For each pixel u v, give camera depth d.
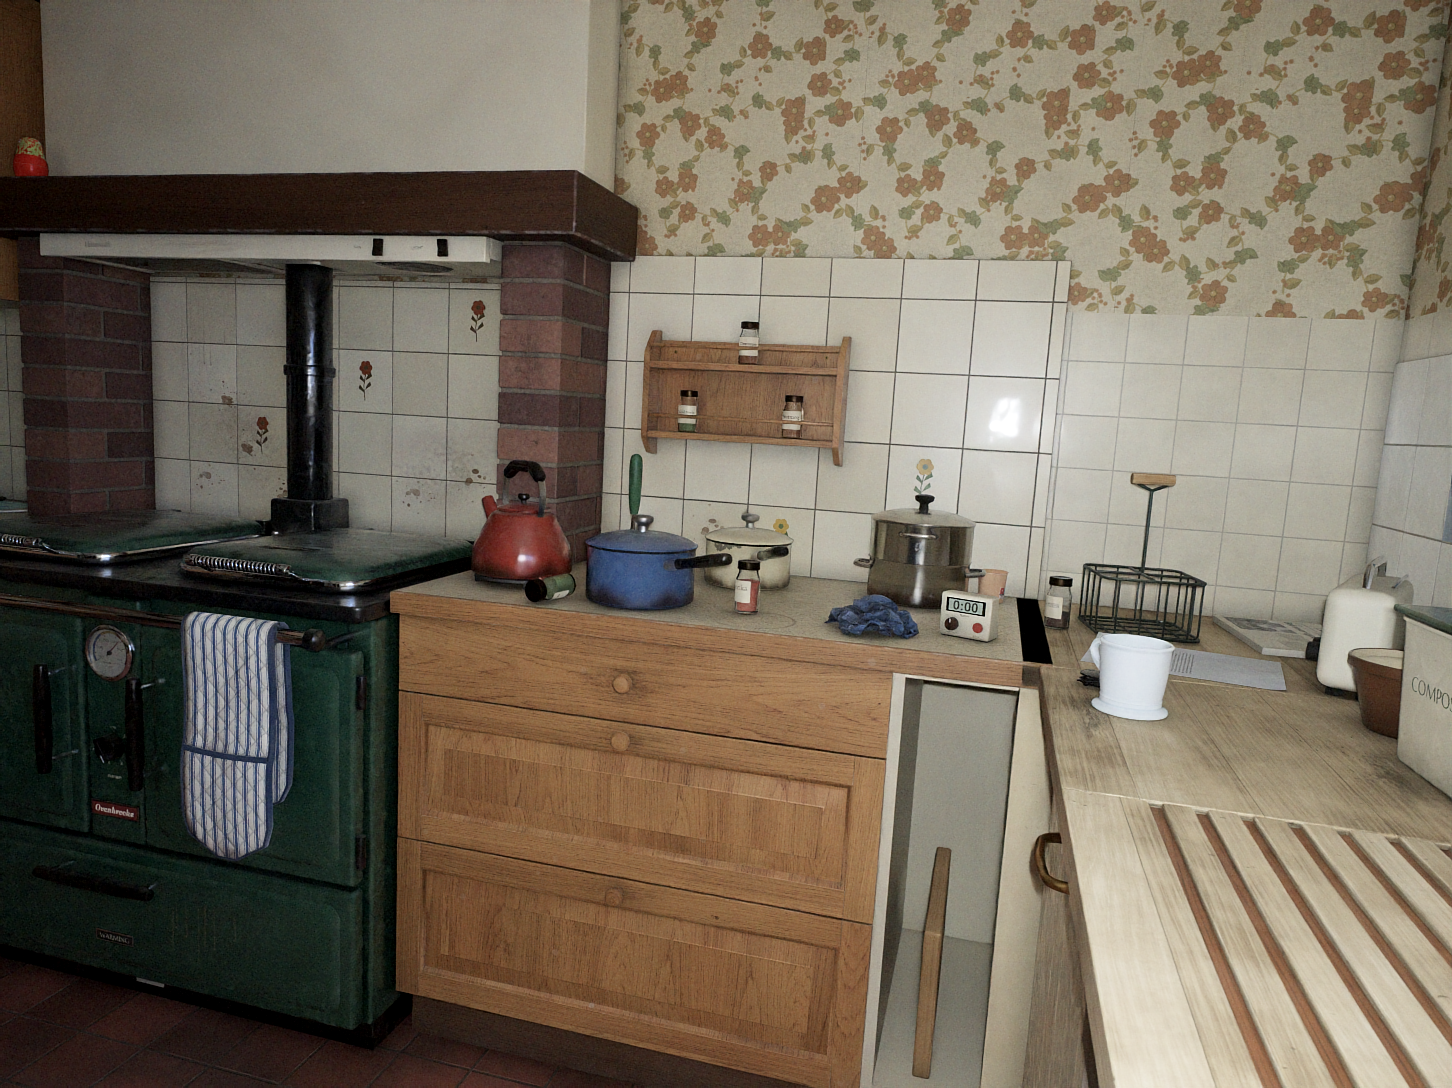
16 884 1.987
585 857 1.749
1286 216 1.857
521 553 1.831
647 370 2.138
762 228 2.121
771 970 1.680
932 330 2.043
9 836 1.986
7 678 1.928
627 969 1.754
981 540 2.067
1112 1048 0.558
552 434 2.032
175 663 1.812
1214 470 1.941
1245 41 1.841
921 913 2.188
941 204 2.018
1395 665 1.275
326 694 1.731
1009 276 1.991
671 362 2.124
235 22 2.211
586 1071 1.870
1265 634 1.748
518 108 2.057
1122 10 1.889
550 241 1.986
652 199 2.178
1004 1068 1.557
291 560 1.818
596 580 1.731
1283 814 0.928
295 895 1.811
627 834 1.726
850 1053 1.658
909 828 2.121
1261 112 1.848
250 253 2.103
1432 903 0.761
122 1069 1.808
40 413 2.383
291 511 2.309
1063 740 1.116
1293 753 1.115
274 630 1.640
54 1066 1.806
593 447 2.212
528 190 1.898
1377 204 1.816
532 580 1.716
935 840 2.160
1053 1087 1.113
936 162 2.011
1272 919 0.721
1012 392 2.015
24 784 1.949
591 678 1.704
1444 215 1.696
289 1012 1.848
